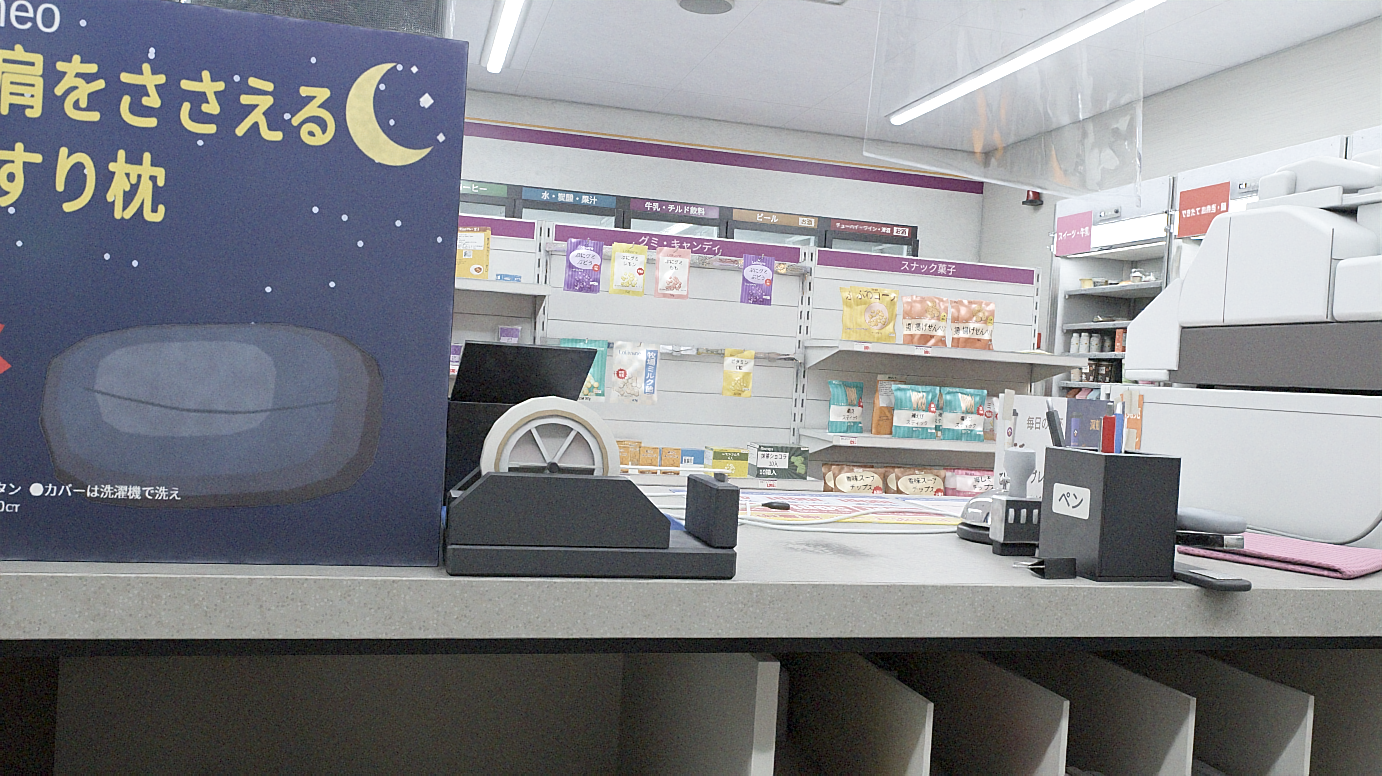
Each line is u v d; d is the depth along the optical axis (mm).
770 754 830
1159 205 4904
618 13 5318
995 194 7763
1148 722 957
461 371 942
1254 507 1282
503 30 5567
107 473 690
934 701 1084
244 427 710
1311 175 1338
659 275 3360
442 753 1248
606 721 1296
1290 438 1236
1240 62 5477
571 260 3286
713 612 756
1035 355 3581
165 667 1171
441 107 736
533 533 728
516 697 1268
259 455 713
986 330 3565
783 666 1159
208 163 700
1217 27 4991
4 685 984
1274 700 976
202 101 698
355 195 723
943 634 802
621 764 1275
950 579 822
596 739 1294
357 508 730
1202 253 1419
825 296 3724
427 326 738
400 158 730
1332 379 1215
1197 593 857
